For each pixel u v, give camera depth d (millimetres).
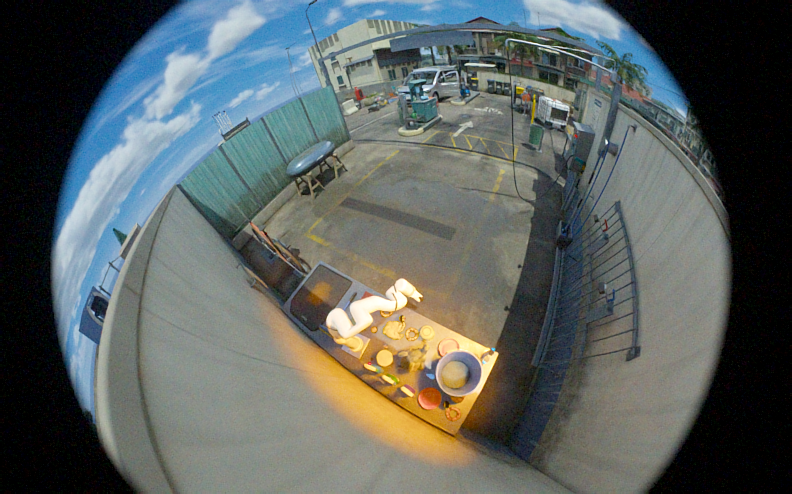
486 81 8506
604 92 2569
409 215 3292
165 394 115
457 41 1824
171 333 226
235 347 439
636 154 578
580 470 323
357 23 7798
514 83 5393
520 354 1803
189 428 109
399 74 13392
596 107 1163
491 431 1434
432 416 1100
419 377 1272
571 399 837
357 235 3269
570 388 926
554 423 848
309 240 3471
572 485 282
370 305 1031
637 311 542
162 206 637
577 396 791
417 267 2699
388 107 8468
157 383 114
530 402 1402
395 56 11742
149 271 267
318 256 3193
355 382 1131
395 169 4257
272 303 1714
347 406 645
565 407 848
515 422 1401
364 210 3602
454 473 424
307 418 384
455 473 425
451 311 2270
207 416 157
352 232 3336
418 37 2022
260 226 2445
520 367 1727
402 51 11665
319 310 1723
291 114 3488
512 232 2702
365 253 3017
